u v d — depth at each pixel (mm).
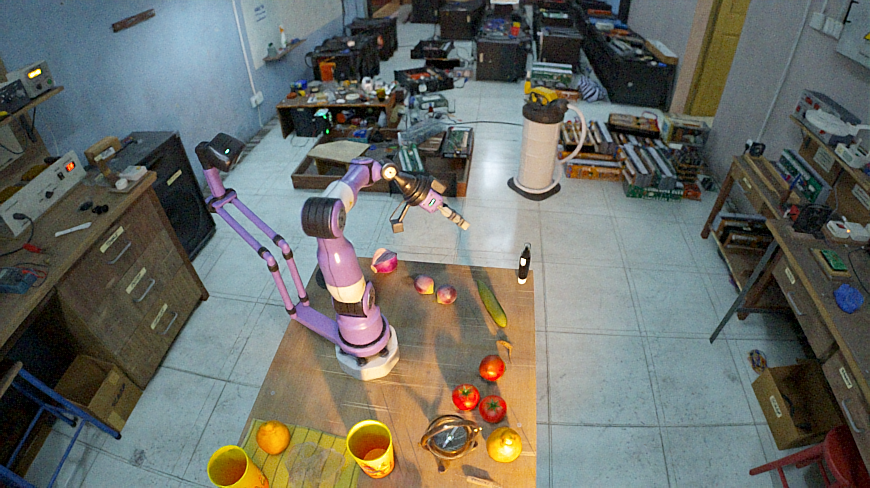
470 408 831
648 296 2183
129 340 1561
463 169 3084
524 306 1072
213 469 632
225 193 895
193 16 2569
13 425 1305
